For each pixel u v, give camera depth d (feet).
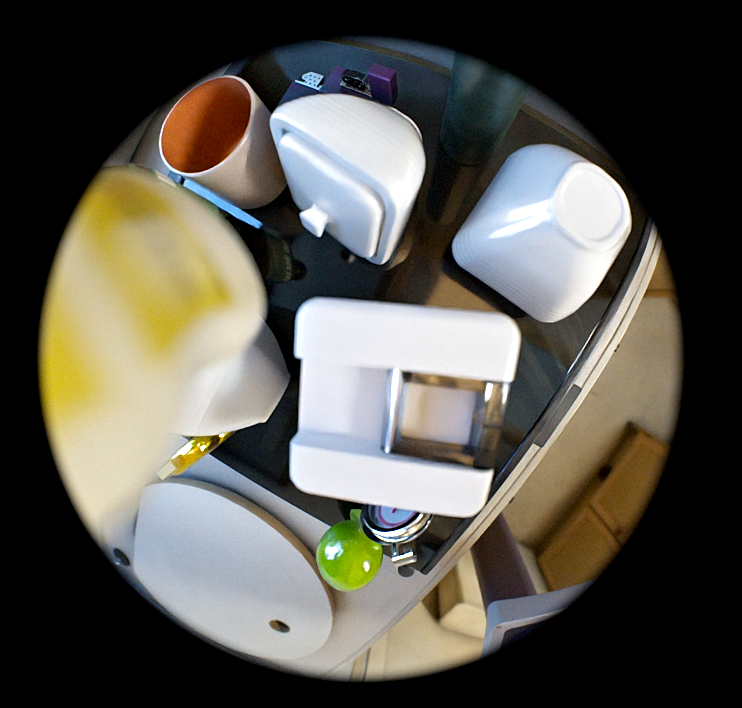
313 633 1.176
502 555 1.571
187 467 0.703
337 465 0.467
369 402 0.495
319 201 0.563
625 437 3.573
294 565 1.106
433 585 1.112
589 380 0.887
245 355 0.612
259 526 1.095
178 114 0.563
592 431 3.661
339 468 0.467
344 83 0.597
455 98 0.496
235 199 0.702
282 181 0.730
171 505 1.157
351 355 0.432
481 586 1.502
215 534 1.144
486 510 1.018
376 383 0.487
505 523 1.854
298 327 0.441
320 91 0.697
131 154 0.946
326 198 0.540
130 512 1.324
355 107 0.480
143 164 0.992
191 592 1.260
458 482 0.440
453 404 0.476
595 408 3.606
